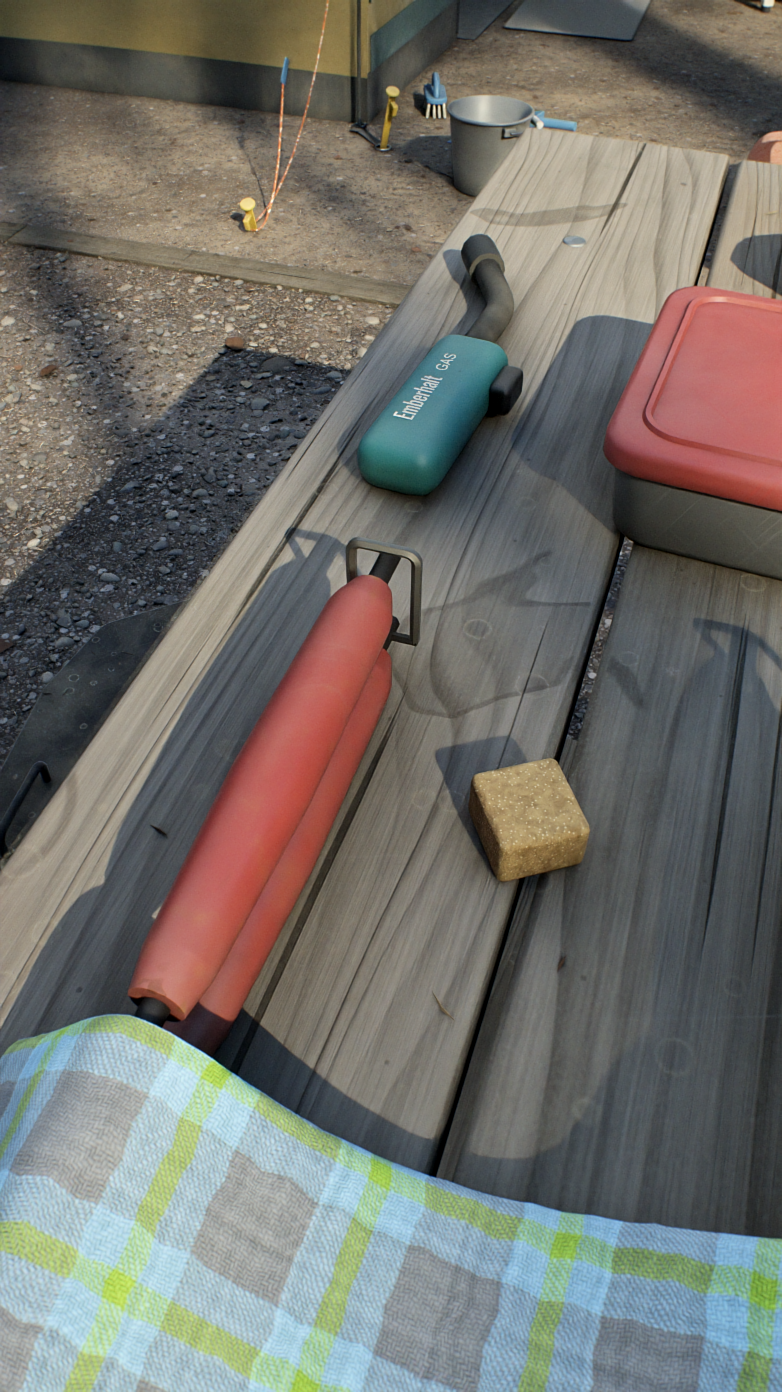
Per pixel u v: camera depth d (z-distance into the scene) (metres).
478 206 0.704
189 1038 0.278
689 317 0.485
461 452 0.503
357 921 0.327
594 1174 0.275
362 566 0.444
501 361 0.518
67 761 1.158
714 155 0.780
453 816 0.355
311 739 0.306
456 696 0.393
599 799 0.361
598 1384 0.228
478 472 0.492
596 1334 0.235
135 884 0.335
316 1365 0.234
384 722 0.384
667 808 0.359
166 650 0.408
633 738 0.380
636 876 0.340
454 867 0.341
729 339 0.475
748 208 0.712
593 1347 0.233
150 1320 0.224
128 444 1.813
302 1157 0.251
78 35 3.011
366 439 0.465
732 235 0.681
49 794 1.126
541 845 0.326
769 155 2.403
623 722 0.386
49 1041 0.263
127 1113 0.236
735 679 0.402
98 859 0.341
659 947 0.322
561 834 0.326
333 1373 0.234
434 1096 0.289
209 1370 0.226
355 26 2.751
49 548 1.622
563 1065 0.296
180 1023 0.280
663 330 0.479
